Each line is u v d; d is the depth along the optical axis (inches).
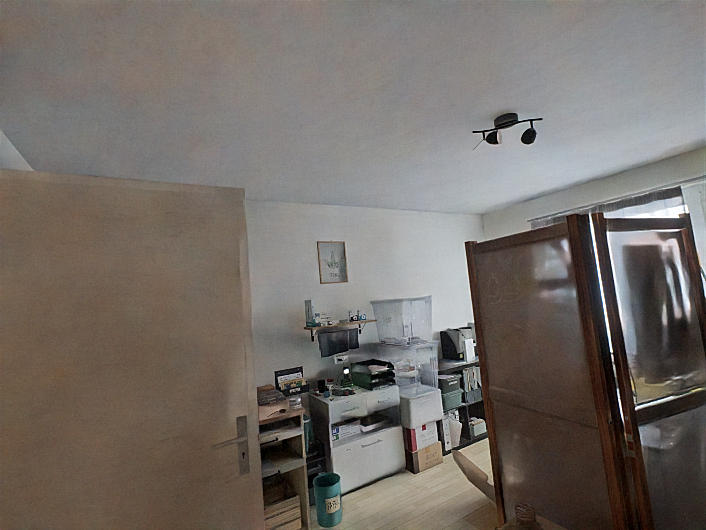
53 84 53.49
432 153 93.56
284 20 45.34
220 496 50.91
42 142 70.09
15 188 43.85
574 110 76.70
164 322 50.18
